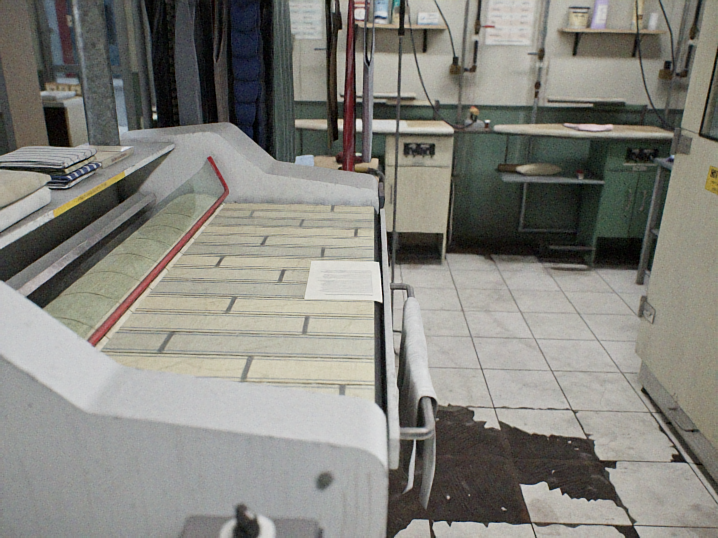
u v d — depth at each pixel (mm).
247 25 1896
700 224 2227
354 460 692
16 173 1052
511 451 2372
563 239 4646
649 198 3996
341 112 4340
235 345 994
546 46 4157
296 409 735
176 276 1265
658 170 3729
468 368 2943
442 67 4219
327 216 1698
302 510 719
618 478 2228
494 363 2990
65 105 4841
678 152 2399
